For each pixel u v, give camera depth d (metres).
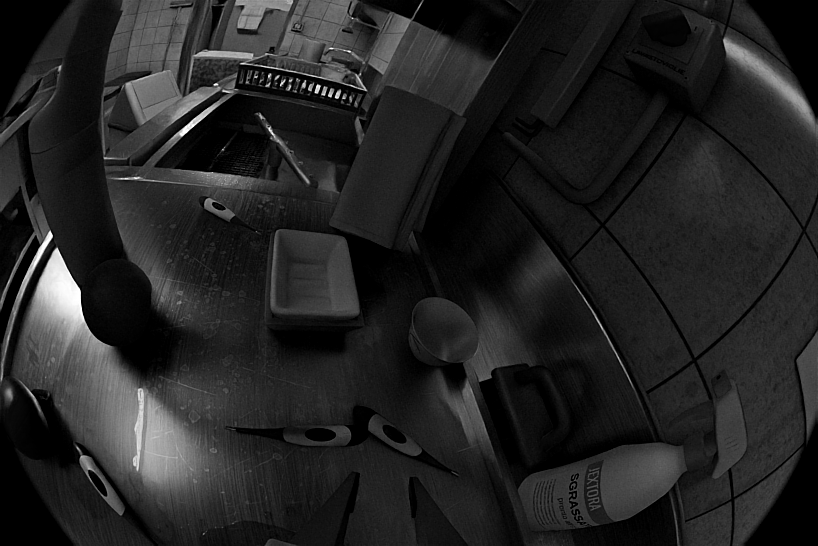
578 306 0.276
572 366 0.270
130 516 0.051
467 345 0.295
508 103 0.427
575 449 0.235
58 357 0.082
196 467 0.127
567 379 0.272
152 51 1.108
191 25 1.146
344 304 0.267
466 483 0.214
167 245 0.240
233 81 0.734
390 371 0.278
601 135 0.269
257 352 0.225
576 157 0.308
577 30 0.265
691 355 0.158
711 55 0.069
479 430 0.257
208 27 2.404
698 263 0.163
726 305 0.128
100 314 0.106
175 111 0.417
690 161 0.162
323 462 0.184
